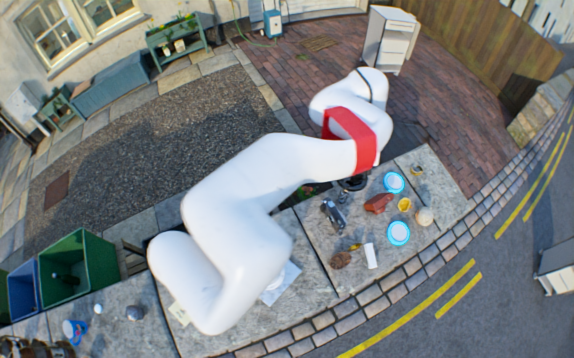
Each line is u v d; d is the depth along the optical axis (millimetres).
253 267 224
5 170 2604
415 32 2111
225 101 2591
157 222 1992
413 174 1004
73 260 1255
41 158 2539
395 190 956
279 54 2977
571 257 960
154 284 869
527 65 1762
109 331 751
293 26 3380
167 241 307
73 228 1993
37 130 2541
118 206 2080
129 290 836
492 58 2338
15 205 2192
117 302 811
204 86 2750
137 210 2051
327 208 882
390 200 892
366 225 920
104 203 2105
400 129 2314
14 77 1578
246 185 261
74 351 684
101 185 2206
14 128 2092
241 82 2729
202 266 296
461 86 2688
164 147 2355
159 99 2724
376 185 992
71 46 2063
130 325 769
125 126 2568
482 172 2051
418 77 2729
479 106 2511
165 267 290
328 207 880
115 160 2340
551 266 1230
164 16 2488
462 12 2348
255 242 227
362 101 338
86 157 2414
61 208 2112
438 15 2838
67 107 2686
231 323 276
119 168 2284
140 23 2382
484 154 2153
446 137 2264
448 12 2604
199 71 2910
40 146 2679
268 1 3209
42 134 2672
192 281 279
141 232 1949
